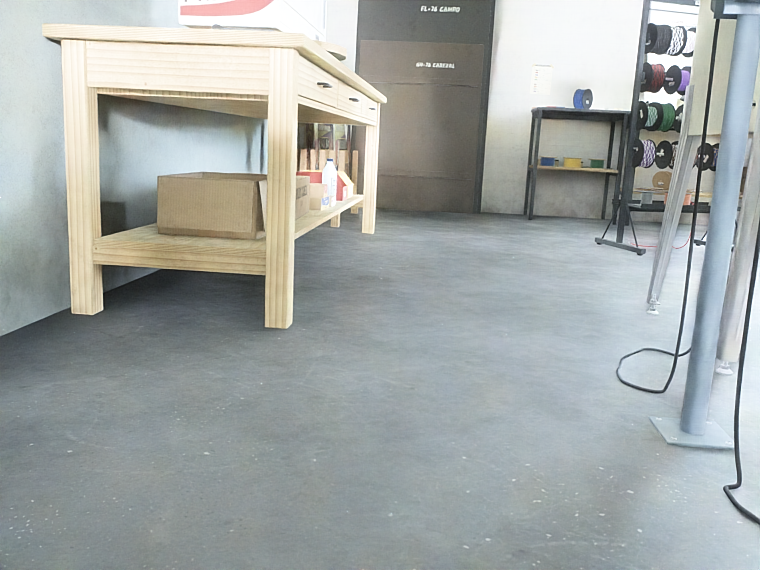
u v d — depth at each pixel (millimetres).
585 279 2759
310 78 1945
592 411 1345
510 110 5324
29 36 1674
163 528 875
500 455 1131
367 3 5206
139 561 805
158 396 1312
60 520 881
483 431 1224
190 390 1351
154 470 1024
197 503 938
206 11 1832
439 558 840
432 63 5189
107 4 2035
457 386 1448
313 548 848
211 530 875
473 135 5214
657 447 1193
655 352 1774
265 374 1464
